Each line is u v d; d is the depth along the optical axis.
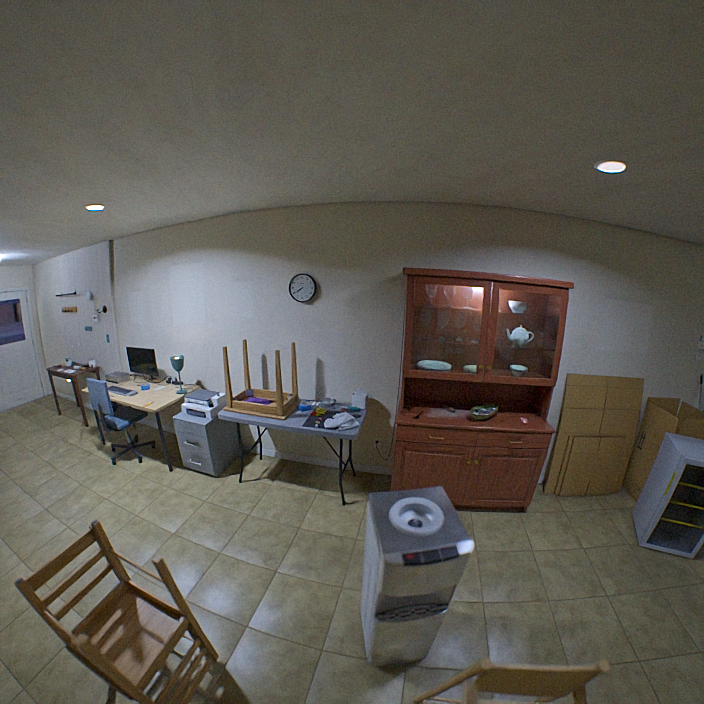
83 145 0.826
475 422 2.116
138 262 2.941
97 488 2.159
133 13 0.343
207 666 0.934
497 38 0.464
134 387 2.876
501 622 1.239
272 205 2.376
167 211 2.174
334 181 1.790
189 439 2.579
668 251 1.742
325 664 1.077
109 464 2.556
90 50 0.400
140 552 1.617
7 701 0.508
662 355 1.957
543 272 2.109
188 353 3.042
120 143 0.905
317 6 0.417
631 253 1.856
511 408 2.340
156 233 2.798
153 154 1.088
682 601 0.981
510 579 1.531
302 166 1.506
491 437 2.043
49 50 0.352
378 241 2.357
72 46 0.368
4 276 3.074
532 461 2.013
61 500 1.876
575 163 1.050
